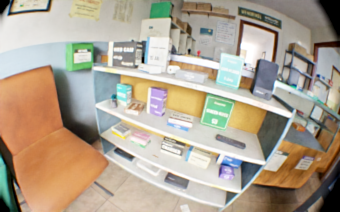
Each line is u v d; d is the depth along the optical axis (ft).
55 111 1.975
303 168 1.668
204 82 1.716
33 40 1.309
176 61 2.512
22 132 1.200
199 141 1.827
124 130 2.917
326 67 3.340
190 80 1.707
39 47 1.530
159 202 2.400
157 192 2.668
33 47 1.382
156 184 2.628
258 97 1.458
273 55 6.156
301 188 1.869
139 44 2.106
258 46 16.485
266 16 5.188
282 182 2.101
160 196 2.565
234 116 2.224
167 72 2.166
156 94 2.283
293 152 1.823
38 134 1.569
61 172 1.151
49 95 1.792
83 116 3.371
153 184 2.855
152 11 4.415
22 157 1.020
